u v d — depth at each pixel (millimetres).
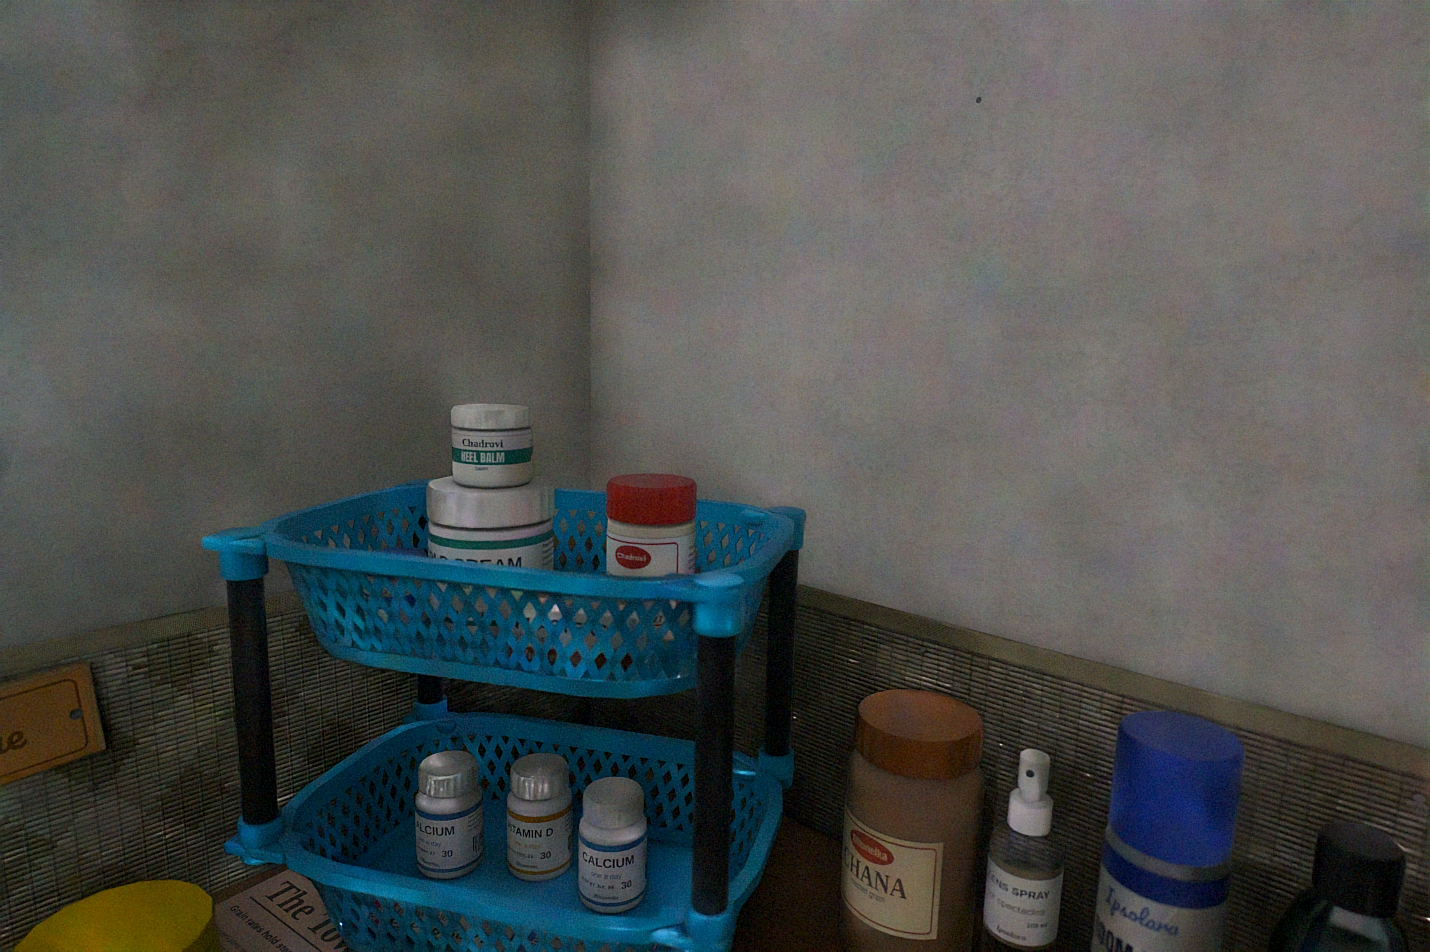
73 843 554
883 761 501
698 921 444
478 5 688
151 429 561
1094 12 497
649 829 653
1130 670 526
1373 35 417
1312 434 451
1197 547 493
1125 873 407
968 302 566
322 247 625
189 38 548
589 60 773
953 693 599
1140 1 480
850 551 650
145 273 548
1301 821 469
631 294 772
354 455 663
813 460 662
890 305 604
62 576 537
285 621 635
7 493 511
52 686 526
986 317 559
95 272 528
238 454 602
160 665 578
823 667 671
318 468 644
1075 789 550
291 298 614
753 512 590
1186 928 395
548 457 798
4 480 510
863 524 639
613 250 781
